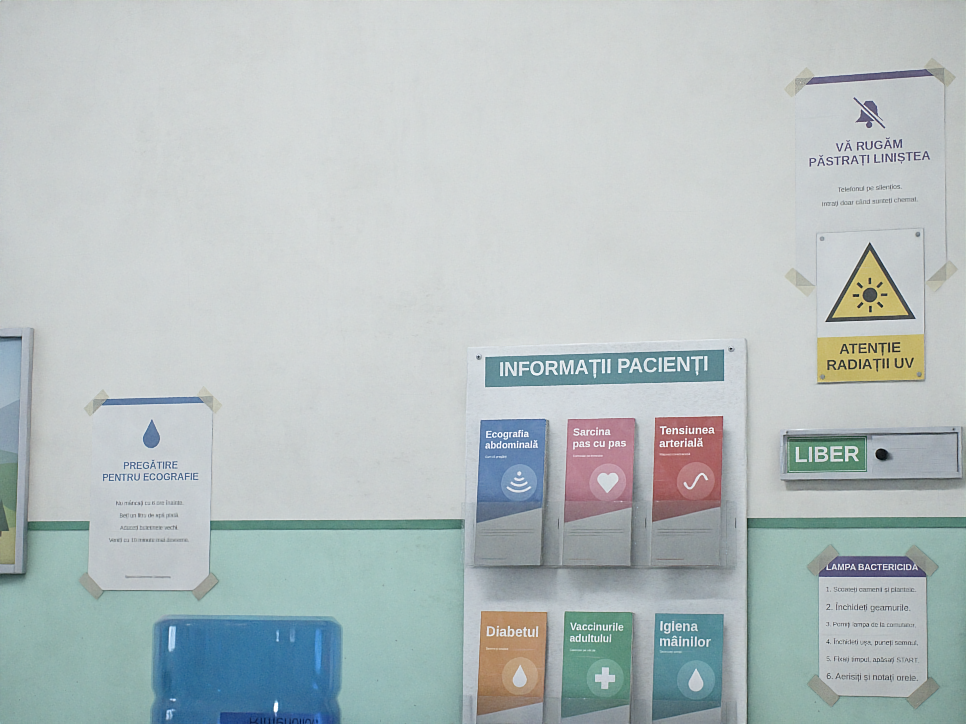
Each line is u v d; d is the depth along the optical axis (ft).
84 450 12.156
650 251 11.173
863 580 10.640
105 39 12.374
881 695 10.557
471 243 11.507
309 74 11.922
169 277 12.087
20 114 12.514
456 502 11.388
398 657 11.411
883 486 10.655
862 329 10.758
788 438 10.824
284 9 12.013
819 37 10.987
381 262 11.669
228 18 12.124
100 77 12.361
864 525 10.667
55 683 12.072
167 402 12.009
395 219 11.666
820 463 10.758
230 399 11.888
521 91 11.497
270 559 11.714
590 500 11.037
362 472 11.583
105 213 12.263
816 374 10.823
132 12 12.333
